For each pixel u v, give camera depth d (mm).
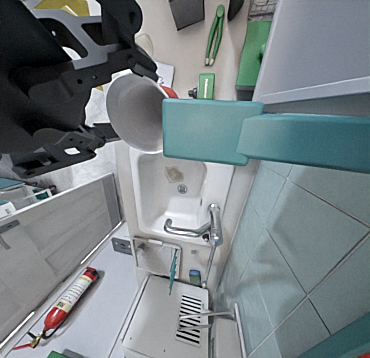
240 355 315
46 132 68
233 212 496
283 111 84
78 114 83
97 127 126
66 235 1139
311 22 66
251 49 262
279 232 260
